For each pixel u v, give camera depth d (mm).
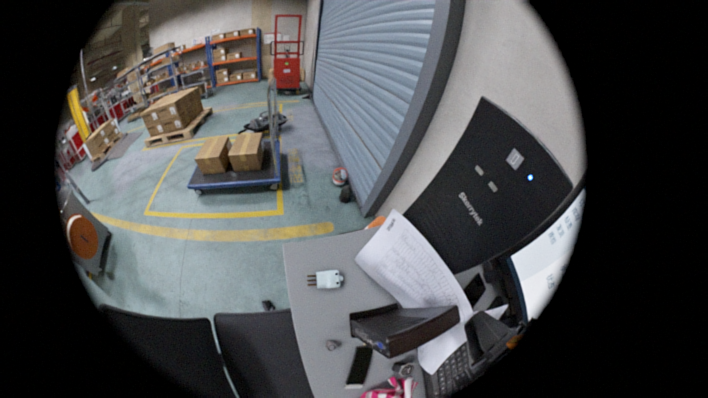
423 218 236
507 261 128
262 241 954
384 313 184
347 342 154
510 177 84
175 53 2750
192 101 1904
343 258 294
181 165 1388
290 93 3507
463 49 309
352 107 1279
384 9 585
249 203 1175
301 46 4462
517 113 186
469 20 209
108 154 1150
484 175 122
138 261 490
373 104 948
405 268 252
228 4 2593
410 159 756
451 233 170
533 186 51
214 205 1102
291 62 2805
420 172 698
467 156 148
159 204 958
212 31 3122
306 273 264
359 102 1138
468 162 147
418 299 203
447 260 167
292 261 281
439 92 481
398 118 729
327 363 116
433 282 179
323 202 1263
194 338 134
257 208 1151
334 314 201
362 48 951
